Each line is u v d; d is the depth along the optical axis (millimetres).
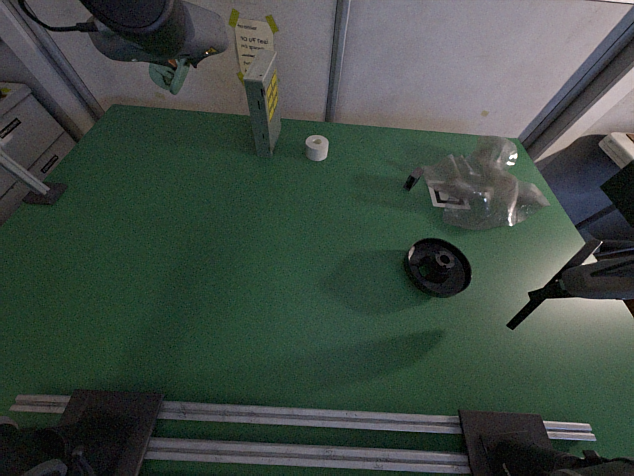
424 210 589
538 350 430
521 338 439
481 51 702
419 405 375
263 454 321
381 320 441
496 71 745
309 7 601
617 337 451
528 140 941
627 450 361
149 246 492
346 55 718
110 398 335
